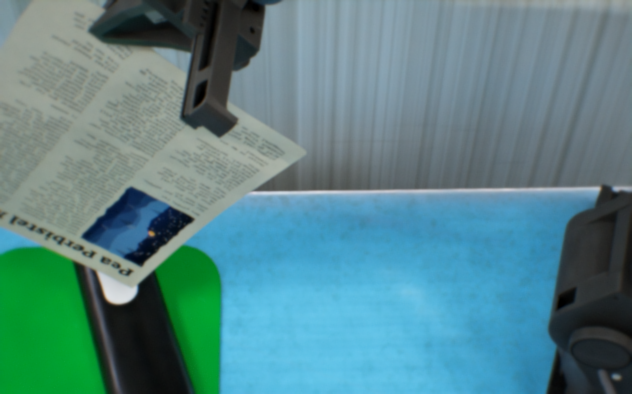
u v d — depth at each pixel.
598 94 0.898
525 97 0.898
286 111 0.905
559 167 0.971
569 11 0.825
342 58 0.858
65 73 0.634
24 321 0.842
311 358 0.835
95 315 0.820
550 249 0.878
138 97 0.640
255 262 0.870
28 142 0.690
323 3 0.812
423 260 0.872
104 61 0.622
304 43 0.844
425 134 0.932
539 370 0.834
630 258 0.671
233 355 0.835
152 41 0.589
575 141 0.944
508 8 0.821
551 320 0.699
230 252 0.874
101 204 0.733
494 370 0.832
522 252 0.877
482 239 0.882
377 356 0.836
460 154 0.954
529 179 0.984
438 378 0.829
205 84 0.511
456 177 0.979
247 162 0.665
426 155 0.954
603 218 0.702
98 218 0.747
